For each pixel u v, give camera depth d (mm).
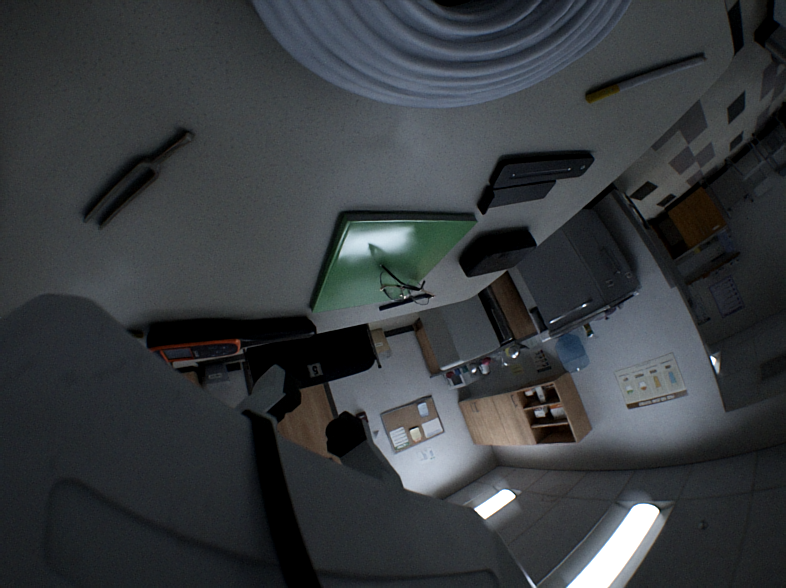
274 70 116
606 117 224
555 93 184
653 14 108
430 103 117
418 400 3860
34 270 128
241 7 80
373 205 256
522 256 455
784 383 1082
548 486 2457
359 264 334
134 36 65
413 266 395
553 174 286
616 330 2120
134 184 134
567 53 97
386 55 84
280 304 382
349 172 208
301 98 138
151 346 284
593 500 1789
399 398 3783
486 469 3631
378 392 3727
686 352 1545
